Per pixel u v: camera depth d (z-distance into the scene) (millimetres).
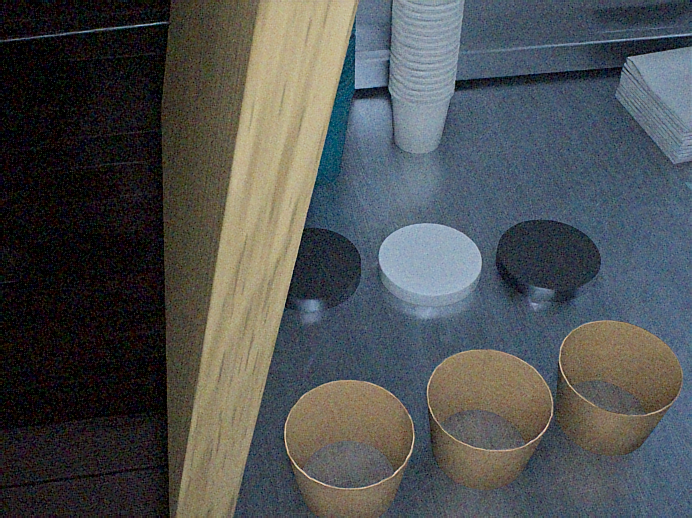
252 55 316
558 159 854
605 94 935
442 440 570
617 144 872
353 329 695
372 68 911
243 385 443
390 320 702
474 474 577
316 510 569
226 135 371
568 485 596
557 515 580
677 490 594
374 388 585
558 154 859
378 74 917
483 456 554
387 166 843
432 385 594
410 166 844
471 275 719
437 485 595
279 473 601
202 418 457
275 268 390
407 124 834
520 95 932
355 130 884
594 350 642
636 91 892
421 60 780
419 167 843
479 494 591
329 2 305
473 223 786
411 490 592
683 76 880
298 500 586
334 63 322
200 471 490
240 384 442
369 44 911
